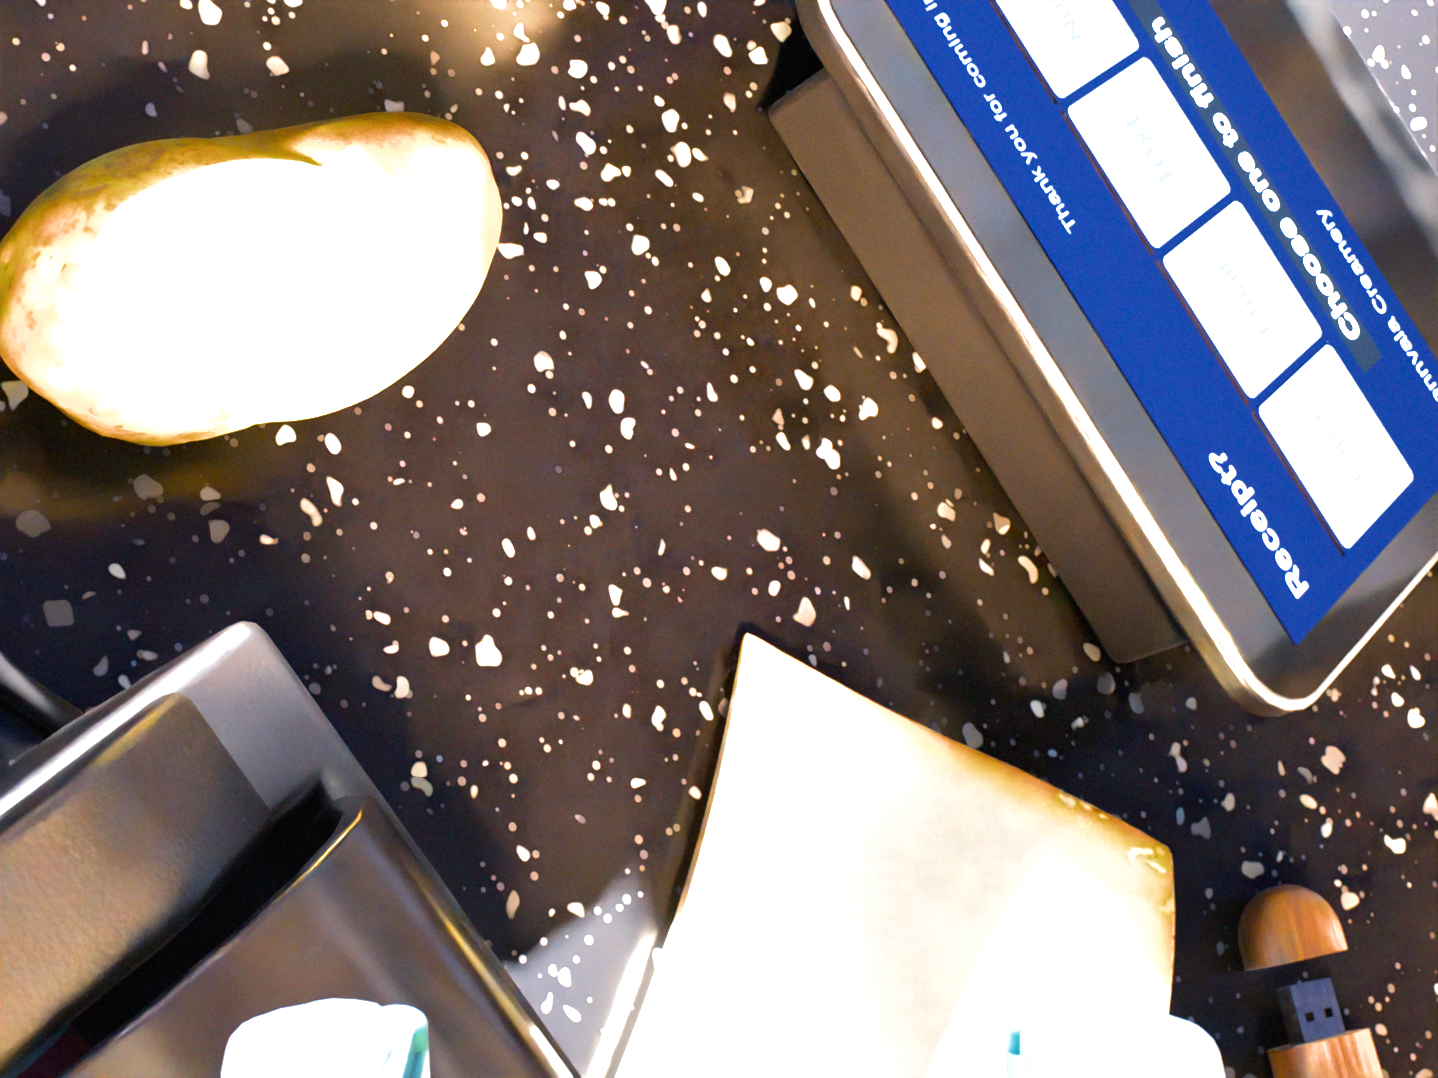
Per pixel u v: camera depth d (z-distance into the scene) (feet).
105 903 1.192
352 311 1.629
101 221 1.580
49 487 1.672
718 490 1.892
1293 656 1.872
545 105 1.922
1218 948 1.968
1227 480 1.904
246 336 1.591
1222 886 1.987
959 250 1.849
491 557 1.796
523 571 1.804
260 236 1.605
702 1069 1.719
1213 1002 1.952
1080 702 1.978
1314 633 1.897
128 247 1.571
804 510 1.919
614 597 1.829
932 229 1.856
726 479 1.897
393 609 1.753
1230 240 2.018
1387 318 2.114
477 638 1.774
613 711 1.803
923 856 1.824
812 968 1.769
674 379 1.903
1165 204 1.986
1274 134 2.120
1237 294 1.996
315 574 1.735
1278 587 1.891
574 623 1.809
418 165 1.691
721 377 1.921
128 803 1.217
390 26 1.883
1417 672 2.135
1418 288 2.161
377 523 1.766
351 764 1.394
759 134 2.000
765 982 1.755
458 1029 1.228
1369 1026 2.009
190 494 1.713
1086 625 2.002
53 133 1.744
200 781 1.278
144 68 1.788
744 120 1.998
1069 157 1.942
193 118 1.793
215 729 1.365
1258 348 1.985
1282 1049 1.933
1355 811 2.064
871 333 1.992
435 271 1.668
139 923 1.196
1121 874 1.867
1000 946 1.817
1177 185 2.005
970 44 1.923
